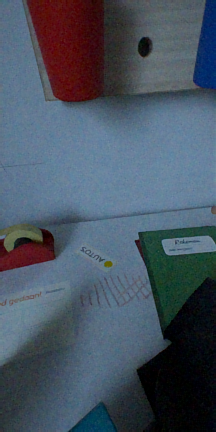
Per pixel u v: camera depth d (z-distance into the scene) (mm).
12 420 209
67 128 356
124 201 470
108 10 241
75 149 381
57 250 399
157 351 251
